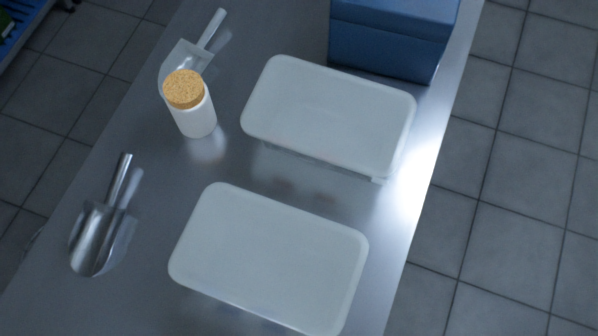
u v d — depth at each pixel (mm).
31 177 1857
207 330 805
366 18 870
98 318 815
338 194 898
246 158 930
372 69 994
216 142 944
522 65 2031
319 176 913
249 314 815
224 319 812
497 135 1903
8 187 1842
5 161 1885
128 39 2111
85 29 2136
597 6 2150
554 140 1891
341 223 876
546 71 2018
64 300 828
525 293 1661
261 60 1020
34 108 1979
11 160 1887
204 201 786
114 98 1993
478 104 1959
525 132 1906
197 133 929
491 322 1624
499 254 1715
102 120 1952
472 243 1733
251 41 1040
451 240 1738
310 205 890
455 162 1859
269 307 722
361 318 810
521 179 1828
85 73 2044
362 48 945
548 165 1849
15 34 1930
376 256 851
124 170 885
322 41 1037
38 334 806
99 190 908
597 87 1984
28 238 1761
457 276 1687
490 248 1724
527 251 1718
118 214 884
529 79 2003
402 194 897
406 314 1638
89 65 2060
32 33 2131
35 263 854
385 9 840
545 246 1725
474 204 1791
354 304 819
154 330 807
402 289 1672
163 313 817
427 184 904
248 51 1029
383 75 1001
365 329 803
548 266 1696
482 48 2068
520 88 1987
